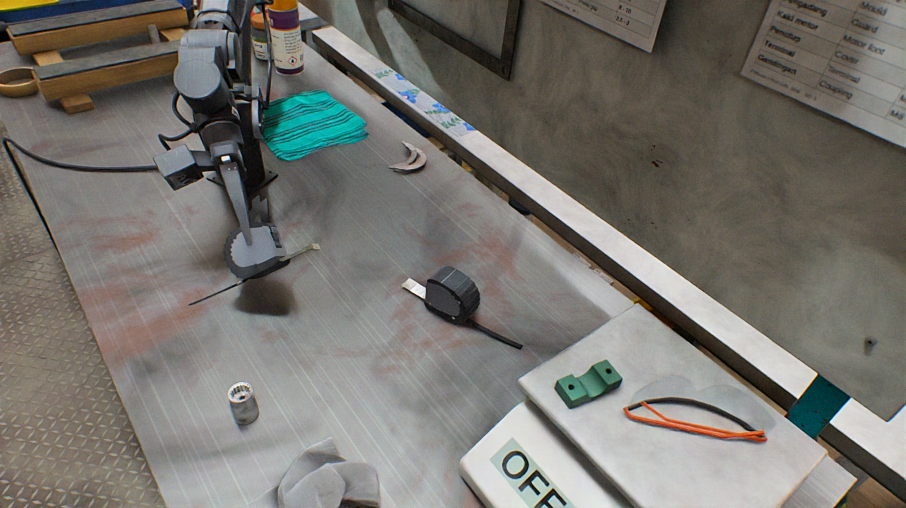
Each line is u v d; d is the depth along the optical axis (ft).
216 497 2.176
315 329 2.785
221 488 2.202
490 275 3.135
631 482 1.946
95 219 3.245
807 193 2.068
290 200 3.485
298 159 3.800
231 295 2.906
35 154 3.610
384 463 2.317
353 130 4.054
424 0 3.397
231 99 2.791
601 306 3.024
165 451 2.293
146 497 4.957
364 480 2.099
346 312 2.876
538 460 2.141
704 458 2.029
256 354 2.657
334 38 5.195
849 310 2.103
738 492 1.947
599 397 2.182
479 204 3.583
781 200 2.151
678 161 2.437
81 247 3.079
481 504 2.224
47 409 5.488
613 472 1.967
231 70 2.802
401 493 2.234
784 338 2.349
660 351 2.364
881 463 2.484
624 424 2.105
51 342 6.037
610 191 2.796
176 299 2.863
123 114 4.047
